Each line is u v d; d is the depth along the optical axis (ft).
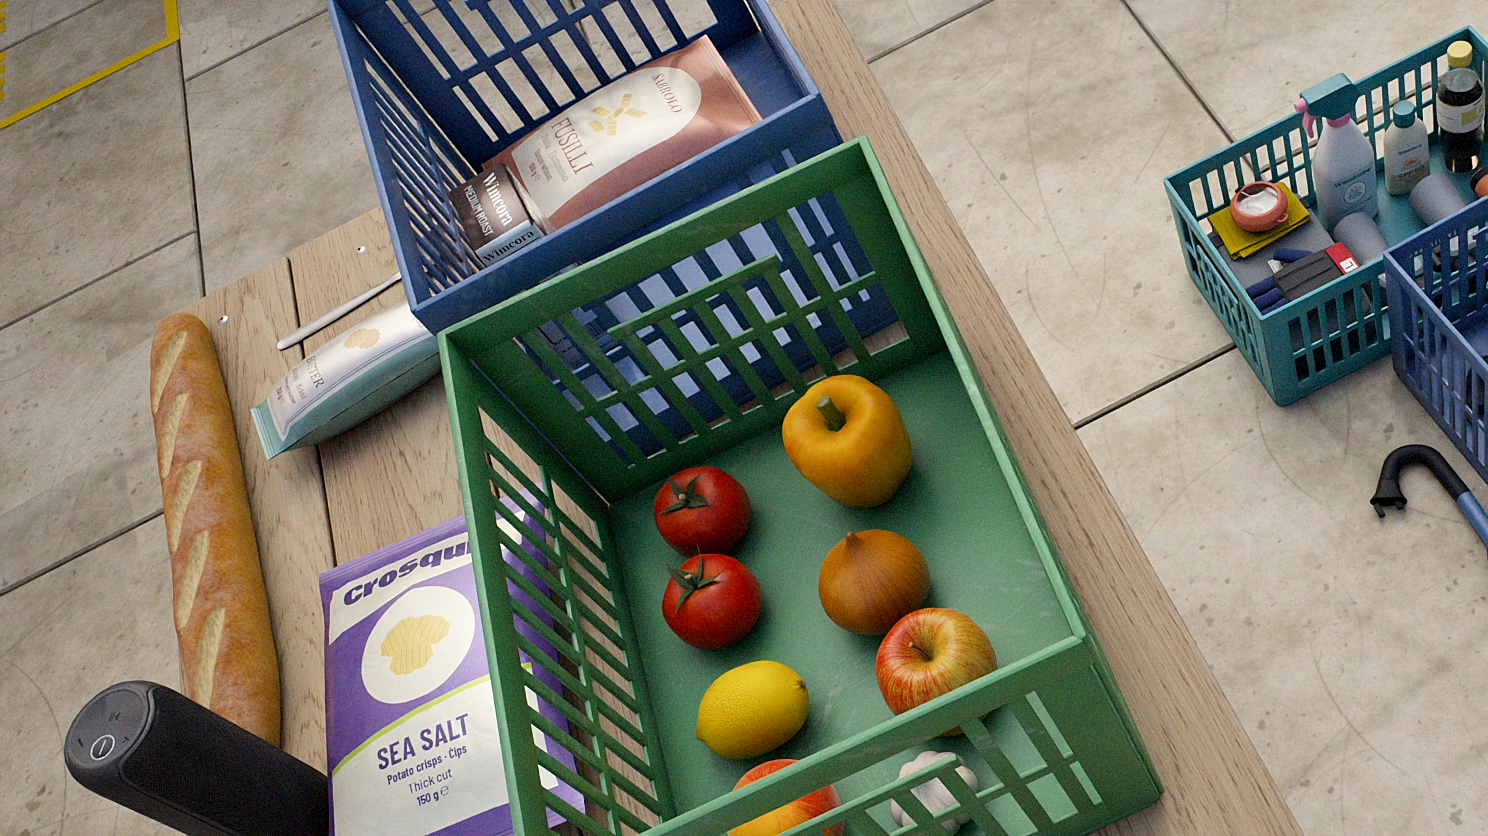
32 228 9.923
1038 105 8.093
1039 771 2.617
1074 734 2.551
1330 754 5.803
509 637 2.671
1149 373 6.972
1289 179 7.007
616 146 4.014
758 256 3.940
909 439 3.355
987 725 3.059
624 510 3.604
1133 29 8.214
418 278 3.220
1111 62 8.123
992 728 3.053
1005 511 3.322
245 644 3.567
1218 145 7.607
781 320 3.349
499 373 3.183
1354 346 6.672
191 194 9.675
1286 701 5.962
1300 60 7.769
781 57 3.997
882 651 2.968
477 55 4.120
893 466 3.280
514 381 3.215
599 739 2.894
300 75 10.058
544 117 4.346
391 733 3.202
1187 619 6.262
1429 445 6.400
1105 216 7.551
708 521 3.337
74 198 9.981
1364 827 5.623
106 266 9.493
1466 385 6.420
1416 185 6.867
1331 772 5.765
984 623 3.186
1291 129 6.743
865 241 3.252
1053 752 2.580
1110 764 2.694
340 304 4.300
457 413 2.917
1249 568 6.313
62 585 8.086
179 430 3.957
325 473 3.968
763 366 3.653
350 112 9.689
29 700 7.706
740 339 3.350
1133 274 7.307
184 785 2.955
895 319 3.724
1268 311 6.509
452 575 3.411
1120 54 8.138
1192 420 6.776
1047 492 3.352
